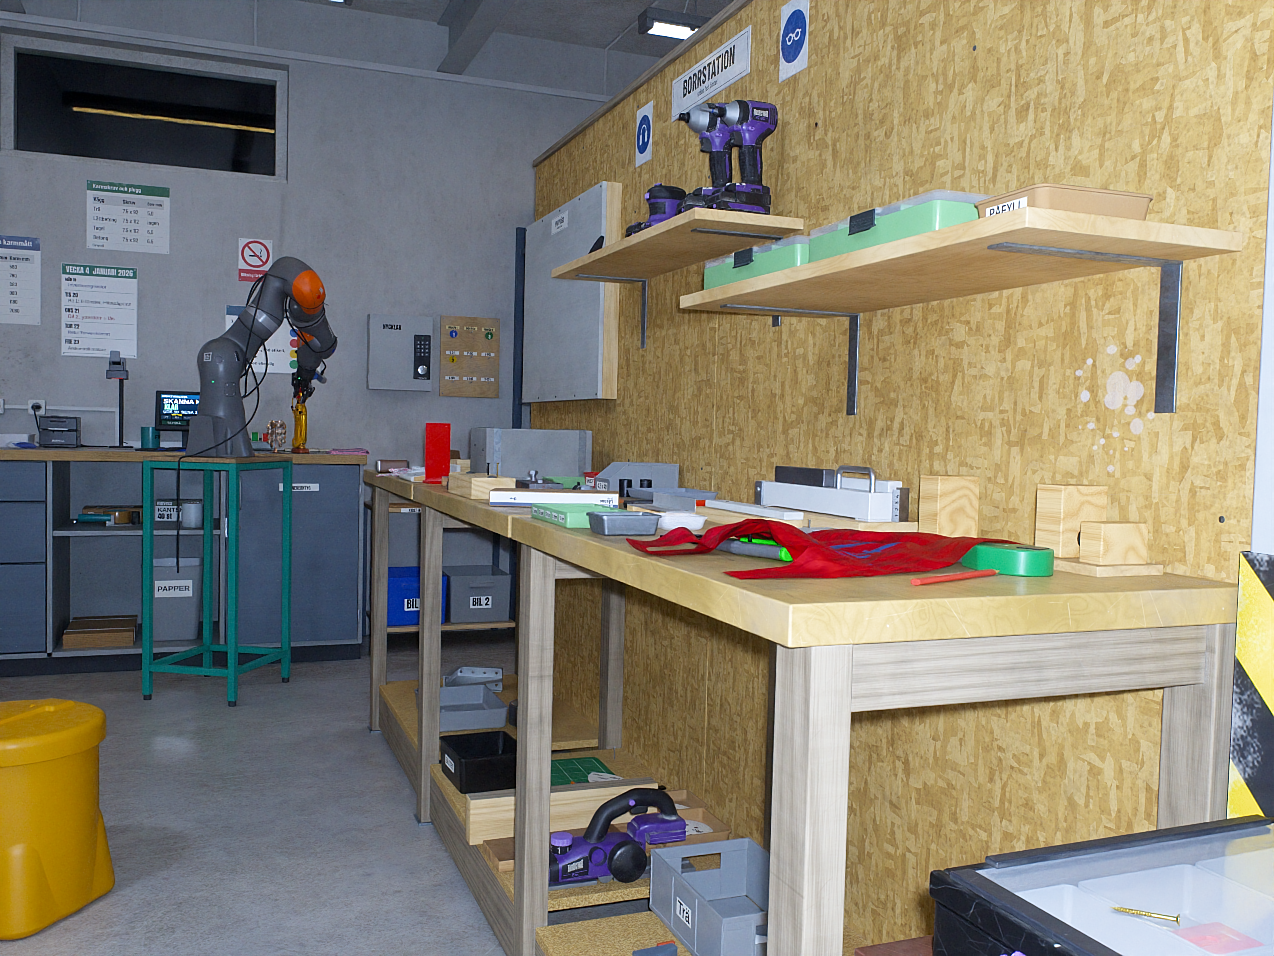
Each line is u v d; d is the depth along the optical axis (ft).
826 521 5.818
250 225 16.775
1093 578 4.054
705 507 6.356
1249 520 3.974
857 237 4.799
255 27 16.601
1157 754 4.351
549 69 18.333
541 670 6.271
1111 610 3.702
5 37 15.761
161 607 15.085
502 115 18.087
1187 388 4.230
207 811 9.530
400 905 7.764
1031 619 3.581
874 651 3.455
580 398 10.527
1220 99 4.099
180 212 16.412
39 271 15.772
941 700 3.557
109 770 10.568
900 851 5.956
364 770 10.772
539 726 6.284
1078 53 4.773
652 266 8.700
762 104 7.040
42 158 15.722
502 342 18.283
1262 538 3.814
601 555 4.813
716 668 8.121
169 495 16.492
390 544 17.788
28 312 15.749
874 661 3.457
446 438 9.622
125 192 16.121
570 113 18.502
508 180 18.179
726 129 7.390
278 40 16.782
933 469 5.710
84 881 7.536
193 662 15.043
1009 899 2.544
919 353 5.829
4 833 7.093
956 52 5.555
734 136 7.025
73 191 15.886
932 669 3.538
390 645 16.903
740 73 7.796
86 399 16.086
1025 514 5.065
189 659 15.023
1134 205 3.934
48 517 14.167
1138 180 4.460
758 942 6.042
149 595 13.173
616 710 9.921
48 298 15.841
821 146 6.778
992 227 3.809
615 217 10.040
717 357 8.142
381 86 17.368
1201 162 4.176
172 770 10.618
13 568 14.006
